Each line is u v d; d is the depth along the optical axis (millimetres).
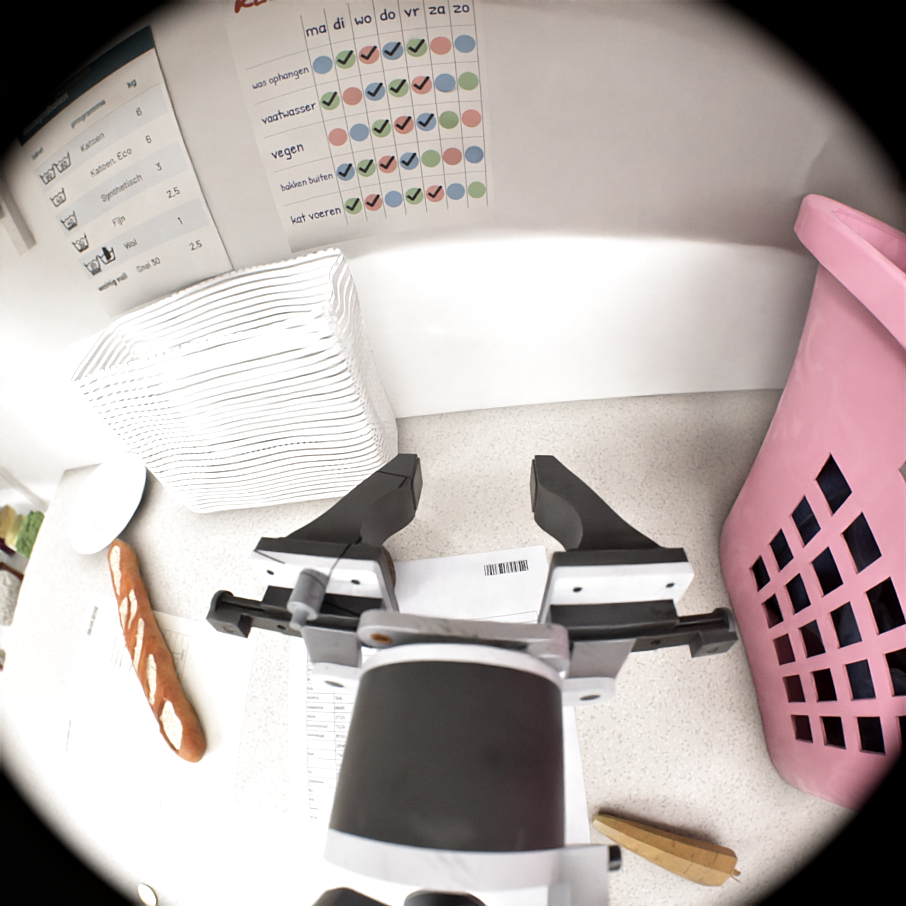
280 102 161
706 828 156
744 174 194
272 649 275
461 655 80
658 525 307
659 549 105
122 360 265
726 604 257
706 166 196
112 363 251
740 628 239
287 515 349
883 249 123
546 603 114
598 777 200
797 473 165
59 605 297
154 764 208
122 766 201
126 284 240
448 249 264
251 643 278
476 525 327
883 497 100
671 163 200
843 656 120
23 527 417
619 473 342
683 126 174
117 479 388
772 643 193
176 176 183
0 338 233
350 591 114
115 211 187
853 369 109
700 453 345
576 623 102
